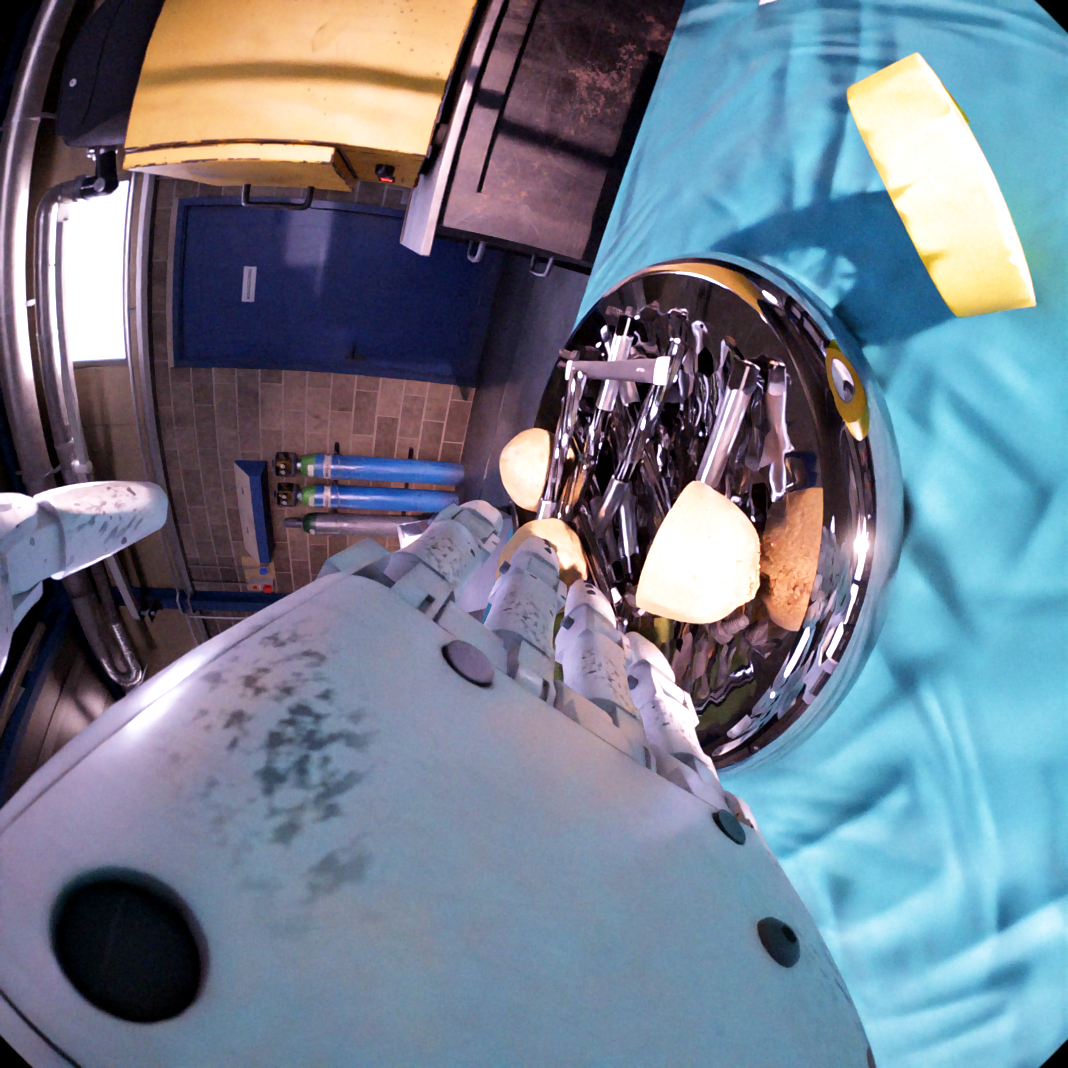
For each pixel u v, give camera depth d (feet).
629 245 0.884
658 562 0.446
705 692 0.572
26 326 5.294
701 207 0.656
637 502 0.834
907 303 0.352
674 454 0.726
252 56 0.748
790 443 0.447
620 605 0.859
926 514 0.358
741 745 0.475
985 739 0.264
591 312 0.846
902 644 0.376
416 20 0.853
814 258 0.462
